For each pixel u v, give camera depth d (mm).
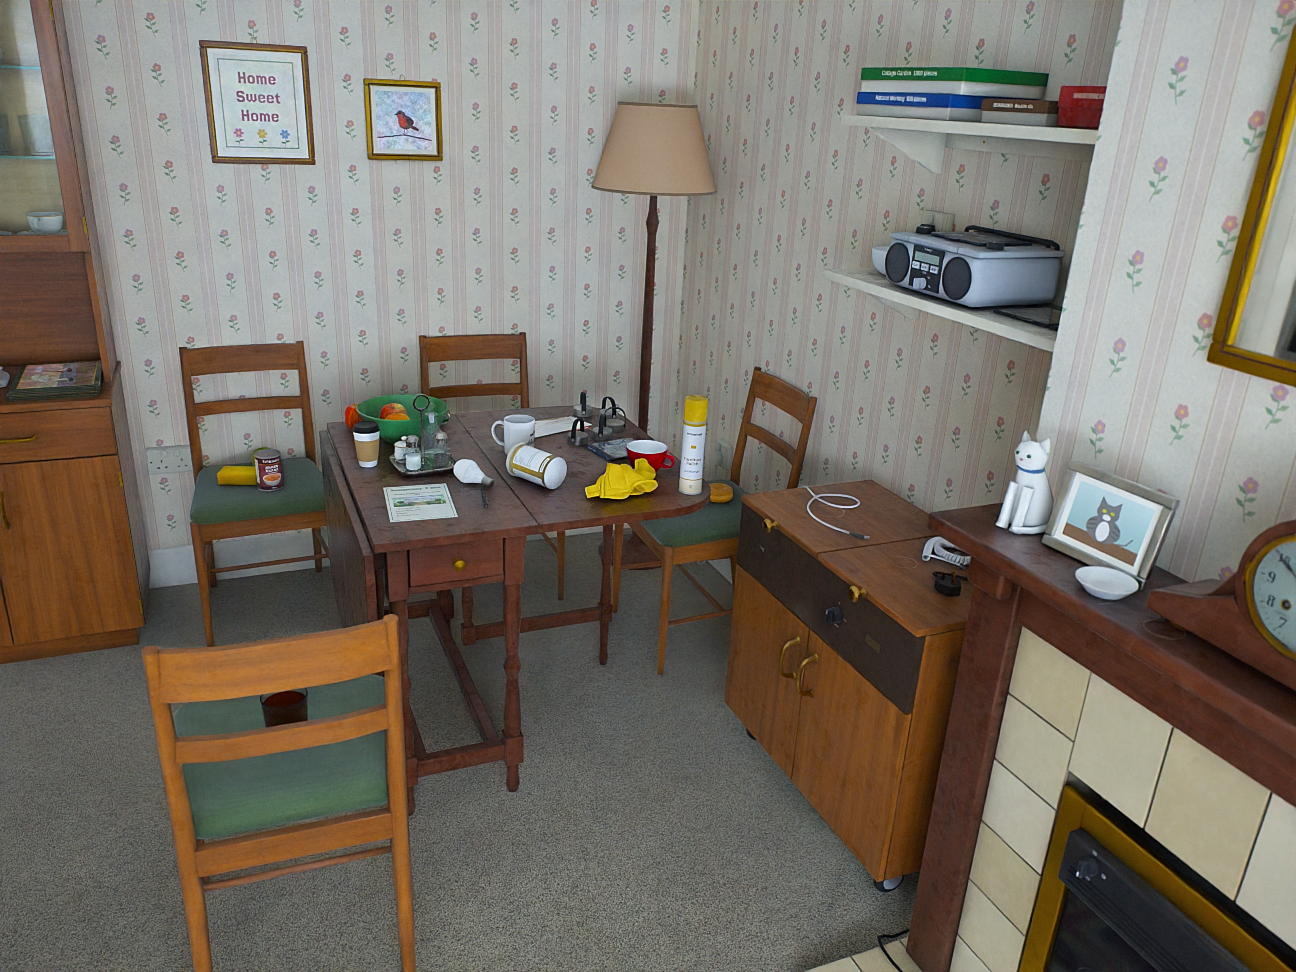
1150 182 1458
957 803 1815
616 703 2884
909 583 2082
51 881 2154
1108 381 1565
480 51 3198
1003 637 1658
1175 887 1405
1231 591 1246
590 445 2710
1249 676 1219
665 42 3418
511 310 3546
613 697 2911
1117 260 1525
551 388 3713
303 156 3098
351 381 3415
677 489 2462
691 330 3738
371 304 3349
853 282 2296
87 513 2820
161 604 3297
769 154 3093
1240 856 1317
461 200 3342
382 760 1857
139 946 2005
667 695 2934
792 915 2162
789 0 2902
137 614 2976
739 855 2326
